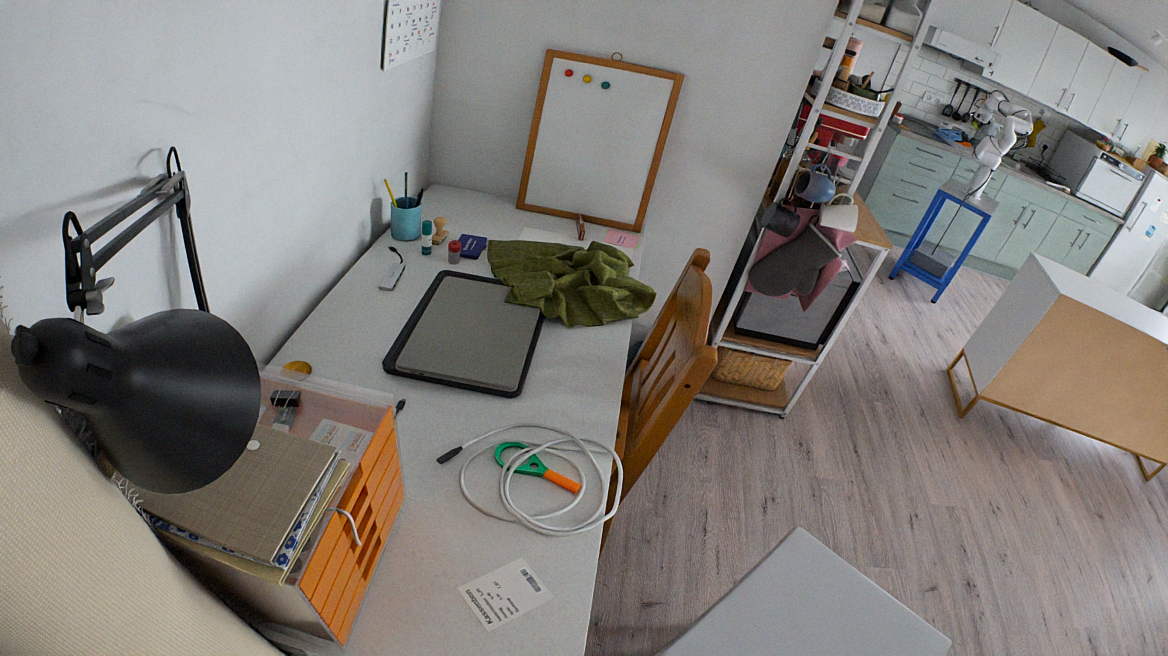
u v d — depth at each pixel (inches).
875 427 87.12
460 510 31.84
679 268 70.64
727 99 55.68
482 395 39.64
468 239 55.07
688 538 64.74
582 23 51.60
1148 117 115.16
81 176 17.37
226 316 32.19
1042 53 112.51
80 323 10.69
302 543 18.36
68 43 13.45
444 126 60.41
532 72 55.55
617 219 63.19
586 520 32.81
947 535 70.83
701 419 81.55
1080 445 93.69
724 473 74.03
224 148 27.32
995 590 63.64
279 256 37.17
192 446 13.95
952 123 142.13
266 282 36.26
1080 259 141.39
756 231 75.49
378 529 26.81
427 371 38.20
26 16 10.14
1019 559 68.52
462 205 61.67
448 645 25.11
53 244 16.75
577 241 59.40
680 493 70.06
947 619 59.38
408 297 46.80
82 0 12.91
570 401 40.89
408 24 44.42
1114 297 79.78
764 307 72.63
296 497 18.80
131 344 12.45
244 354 16.11
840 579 36.97
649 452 40.64
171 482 14.15
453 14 51.56
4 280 14.19
